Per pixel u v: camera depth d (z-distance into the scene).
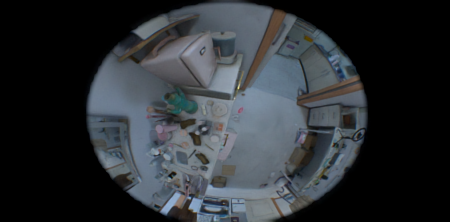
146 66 0.175
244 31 0.231
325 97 0.578
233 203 0.831
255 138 1.165
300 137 1.056
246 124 1.184
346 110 0.373
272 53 0.409
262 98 1.212
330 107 0.647
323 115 0.782
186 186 0.367
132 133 0.255
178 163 0.435
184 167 0.433
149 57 0.153
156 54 0.145
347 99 0.294
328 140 0.731
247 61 0.544
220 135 0.450
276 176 1.083
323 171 0.351
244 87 1.108
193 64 0.196
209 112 0.460
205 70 0.289
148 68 0.193
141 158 0.287
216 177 1.084
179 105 0.314
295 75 1.245
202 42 0.162
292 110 1.190
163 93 0.454
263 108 1.199
